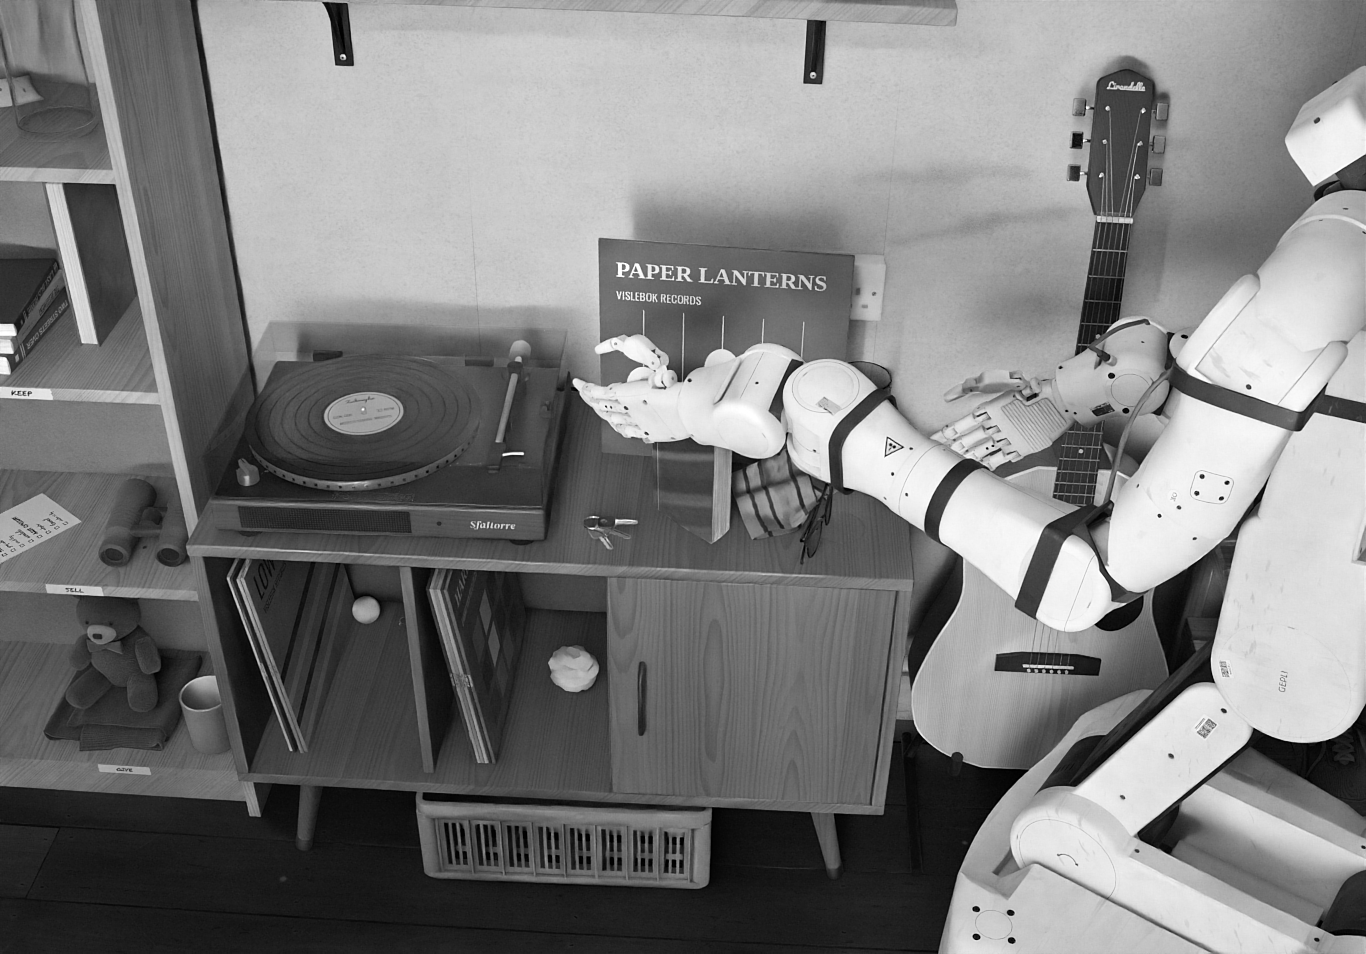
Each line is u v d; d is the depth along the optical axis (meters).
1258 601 1.519
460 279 2.170
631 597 1.945
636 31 1.955
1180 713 1.685
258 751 2.193
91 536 2.220
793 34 1.949
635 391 1.635
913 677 2.270
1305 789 1.969
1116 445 2.286
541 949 2.199
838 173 2.056
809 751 2.088
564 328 2.209
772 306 1.944
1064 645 2.212
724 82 1.989
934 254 2.119
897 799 2.452
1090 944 1.765
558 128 2.034
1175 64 1.949
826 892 2.297
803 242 2.116
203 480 2.064
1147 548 1.310
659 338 1.986
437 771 2.174
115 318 2.072
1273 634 1.526
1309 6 1.898
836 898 2.289
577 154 2.055
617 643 1.990
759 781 2.125
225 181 2.096
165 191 1.877
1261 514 1.480
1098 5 1.910
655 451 1.957
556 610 2.463
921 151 2.033
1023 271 2.128
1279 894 1.879
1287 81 1.955
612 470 2.077
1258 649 1.545
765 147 2.039
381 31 1.967
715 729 2.071
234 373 2.168
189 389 1.995
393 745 2.212
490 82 2.001
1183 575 2.421
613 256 1.924
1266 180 2.035
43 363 1.991
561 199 2.093
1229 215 2.066
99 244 2.008
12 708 2.426
